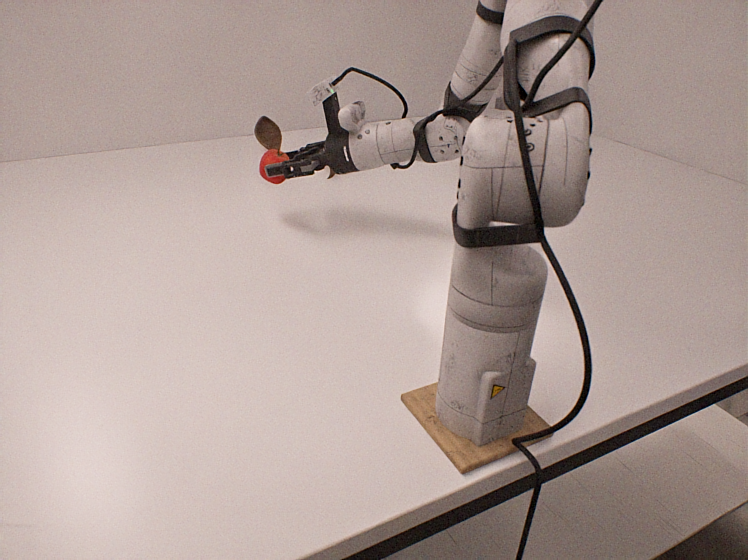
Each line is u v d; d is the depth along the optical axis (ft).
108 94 4.635
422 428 2.077
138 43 4.564
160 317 2.664
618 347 2.538
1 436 1.997
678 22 4.652
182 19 4.628
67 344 2.467
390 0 5.352
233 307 2.752
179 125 5.005
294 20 5.036
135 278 2.973
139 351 2.436
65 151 4.686
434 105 6.119
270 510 1.758
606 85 5.398
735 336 2.633
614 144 5.331
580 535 3.879
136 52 4.587
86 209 3.739
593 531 3.908
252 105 5.218
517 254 1.730
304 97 5.410
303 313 2.720
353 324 2.649
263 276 3.021
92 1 4.294
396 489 1.837
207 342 2.502
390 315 2.722
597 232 3.603
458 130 2.810
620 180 4.463
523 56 1.808
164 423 2.070
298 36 5.117
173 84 4.826
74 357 2.390
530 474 2.094
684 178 4.538
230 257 3.199
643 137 5.166
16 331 2.542
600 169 4.687
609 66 5.324
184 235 3.432
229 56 4.927
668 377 2.363
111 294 2.830
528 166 1.458
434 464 1.931
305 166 3.087
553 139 1.485
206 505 1.768
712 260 3.300
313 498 1.800
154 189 4.076
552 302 2.858
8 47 4.190
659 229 3.665
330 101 3.044
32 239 3.340
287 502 1.785
